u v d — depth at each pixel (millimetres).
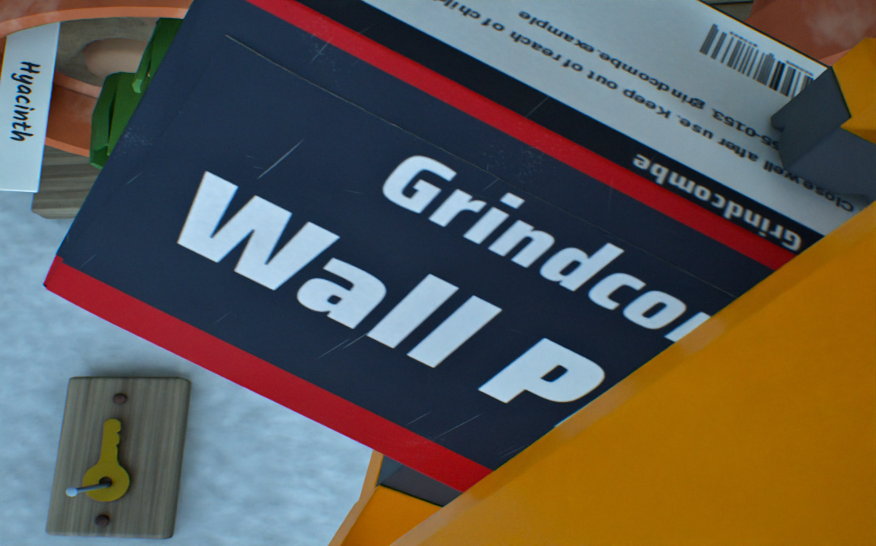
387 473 168
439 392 147
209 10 113
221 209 134
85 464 578
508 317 132
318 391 154
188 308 150
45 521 588
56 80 456
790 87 140
